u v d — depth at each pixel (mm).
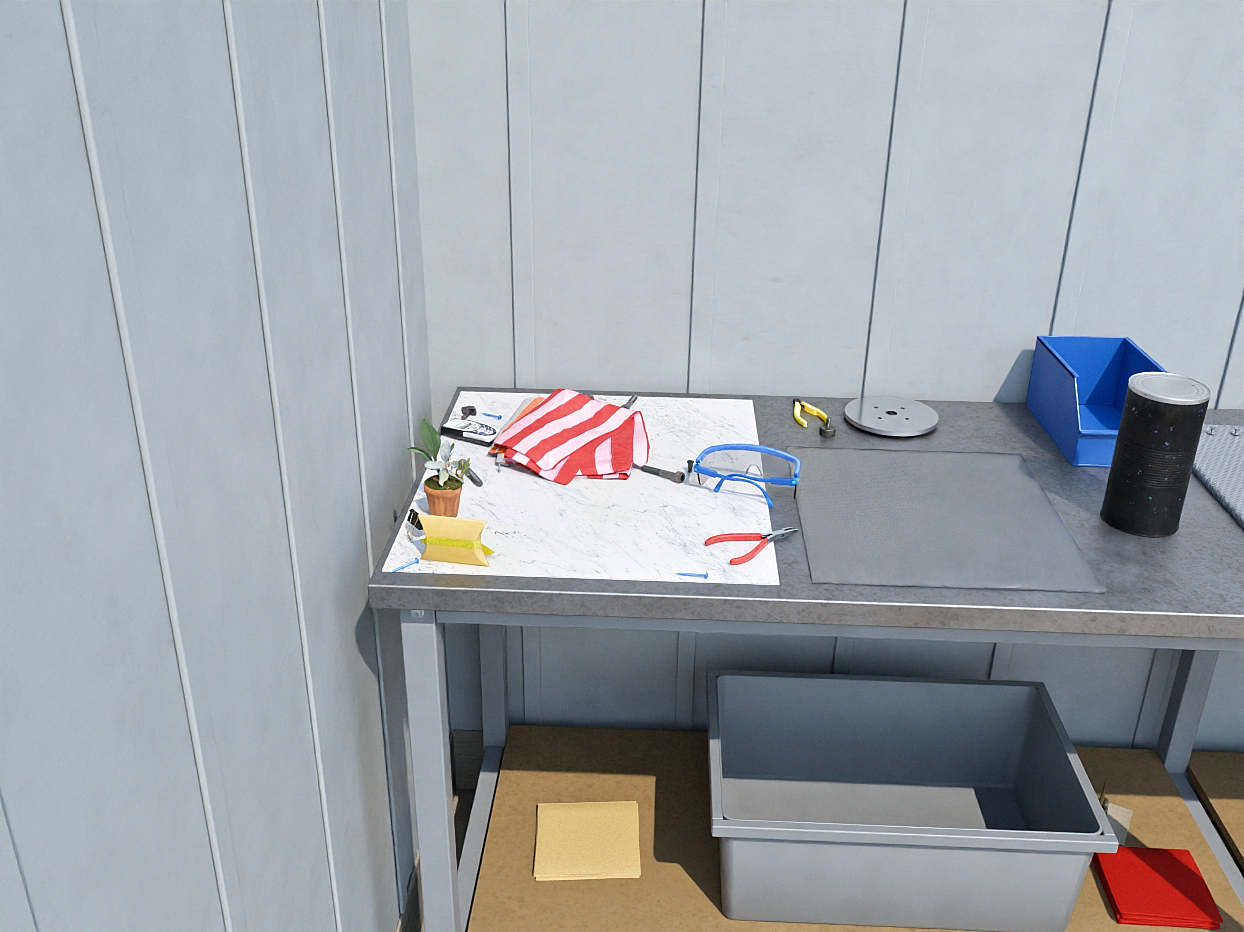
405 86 1796
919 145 1848
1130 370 1928
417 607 1460
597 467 1716
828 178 1876
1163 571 1506
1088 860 1781
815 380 2024
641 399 1992
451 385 2057
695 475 1731
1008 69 1794
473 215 1927
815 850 1793
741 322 1985
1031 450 1835
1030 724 2094
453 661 2308
